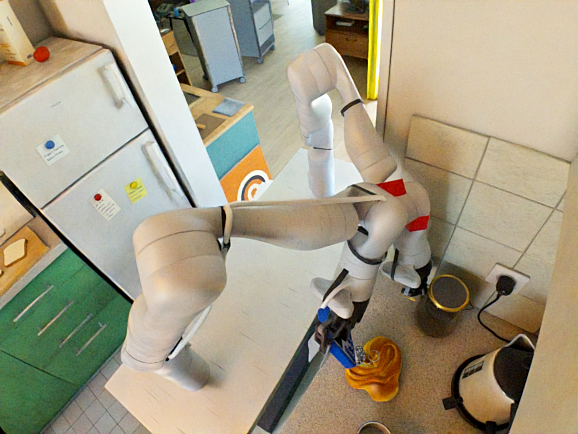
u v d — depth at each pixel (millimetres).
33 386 1312
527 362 560
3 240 1267
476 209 659
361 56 3464
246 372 853
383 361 775
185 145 1518
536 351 304
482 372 628
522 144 519
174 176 1602
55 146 1087
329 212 446
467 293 742
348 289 562
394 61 566
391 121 655
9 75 1137
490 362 612
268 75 3820
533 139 502
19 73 1127
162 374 695
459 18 455
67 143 1121
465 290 748
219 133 1817
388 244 521
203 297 329
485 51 463
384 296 940
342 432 718
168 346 491
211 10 3105
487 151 560
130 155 1358
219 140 1848
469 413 681
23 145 997
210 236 366
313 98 652
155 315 342
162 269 320
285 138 2956
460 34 470
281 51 4232
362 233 571
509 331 817
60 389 1451
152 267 324
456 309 721
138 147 1377
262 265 1077
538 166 517
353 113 614
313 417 749
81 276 1381
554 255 606
